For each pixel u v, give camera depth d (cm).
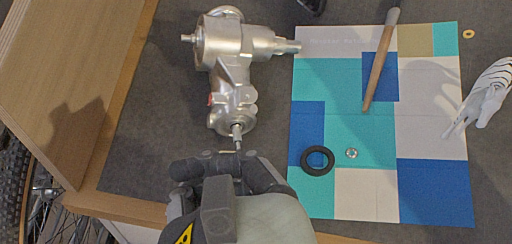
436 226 45.5
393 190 47.3
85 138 51.5
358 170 48.6
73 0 43.4
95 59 50.3
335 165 49.2
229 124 48.7
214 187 18.2
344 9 57.1
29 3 37.0
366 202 47.2
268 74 54.9
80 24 45.6
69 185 50.5
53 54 41.7
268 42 48.9
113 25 53.4
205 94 54.9
